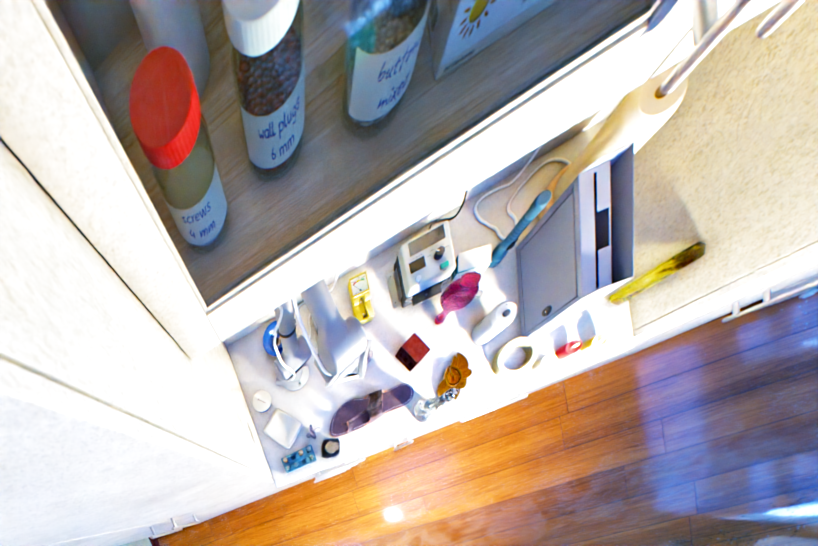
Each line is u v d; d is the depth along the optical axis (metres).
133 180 0.173
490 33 0.224
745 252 0.473
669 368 1.226
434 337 0.732
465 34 0.221
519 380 0.715
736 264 0.485
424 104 0.249
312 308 0.406
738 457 1.250
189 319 0.298
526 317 0.666
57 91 0.129
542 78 0.204
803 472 1.215
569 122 0.238
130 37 0.285
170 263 0.231
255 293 0.297
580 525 1.452
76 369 0.140
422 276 0.654
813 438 1.182
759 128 0.426
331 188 0.279
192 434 0.281
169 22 0.235
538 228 0.591
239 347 0.849
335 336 0.415
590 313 0.653
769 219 0.443
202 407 0.352
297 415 0.861
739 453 1.246
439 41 0.229
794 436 1.193
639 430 1.303
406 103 0.252
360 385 0.801
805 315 1.100
